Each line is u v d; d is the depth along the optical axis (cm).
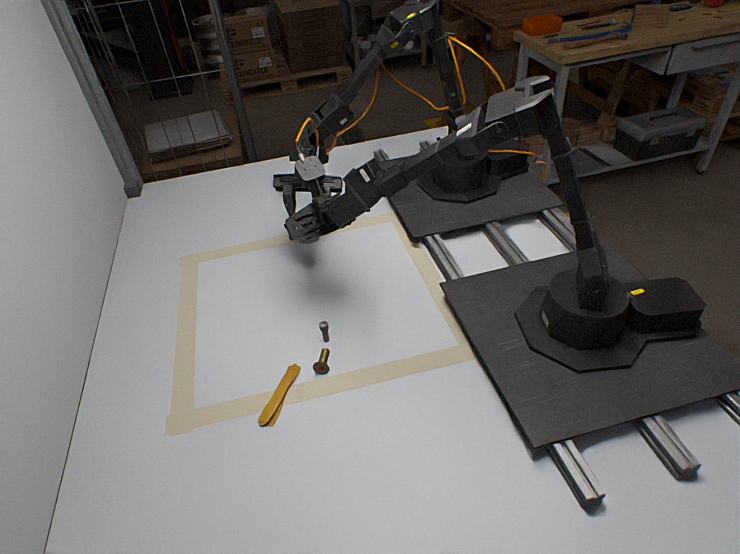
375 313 98.5
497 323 88.8
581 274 79.9
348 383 85.9
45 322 82.6
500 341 85.5
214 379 89.2
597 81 371.7
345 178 78.2
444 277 104.5
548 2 277.1
